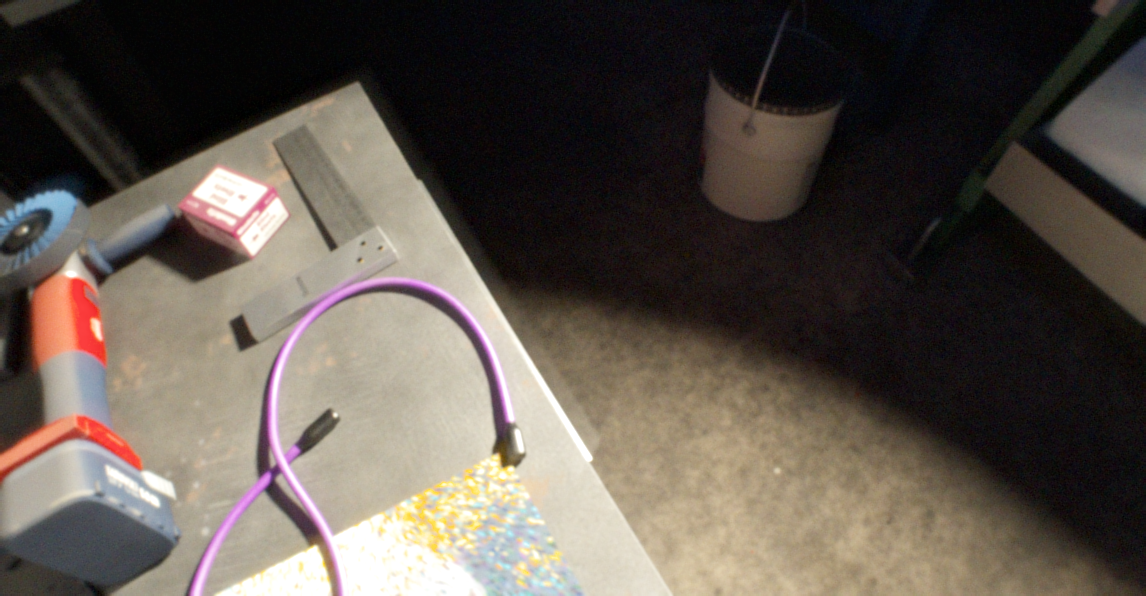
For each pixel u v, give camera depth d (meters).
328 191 0.647
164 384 0.548
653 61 2.067
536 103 1.995
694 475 1.345
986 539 1.205
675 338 1.522
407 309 0.569
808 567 1.220
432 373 0.534
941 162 1.754
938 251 1.548
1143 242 0.948
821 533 1.253
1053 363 1.394
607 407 1.444
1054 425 1.315
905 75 1.654
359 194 0.648
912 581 1.180
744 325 1.525
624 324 1.553
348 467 0.495
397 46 2.227
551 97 2.004
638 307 1.575
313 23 2.371
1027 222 1.134
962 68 1.971
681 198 1.745
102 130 1.048
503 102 2.009
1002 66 1.967
